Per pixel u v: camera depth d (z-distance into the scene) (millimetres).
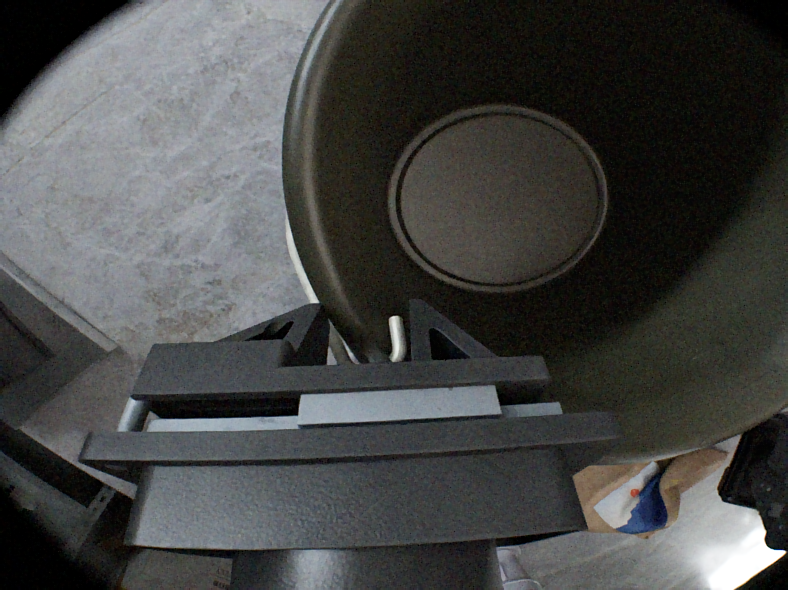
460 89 289
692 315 278
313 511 69
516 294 401
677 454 197
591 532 521
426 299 257
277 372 87
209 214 332
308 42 114
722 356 237
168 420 85
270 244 349
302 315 125
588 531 522
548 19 205
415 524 68
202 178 322
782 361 216
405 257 361
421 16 133
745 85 220
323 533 66
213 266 345
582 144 374
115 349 348
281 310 369
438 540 66
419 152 345
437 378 87
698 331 264
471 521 68
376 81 136
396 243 365
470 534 67
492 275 393
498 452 78
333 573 63
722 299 270
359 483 73
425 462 76
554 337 301
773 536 237
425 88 233
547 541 541
